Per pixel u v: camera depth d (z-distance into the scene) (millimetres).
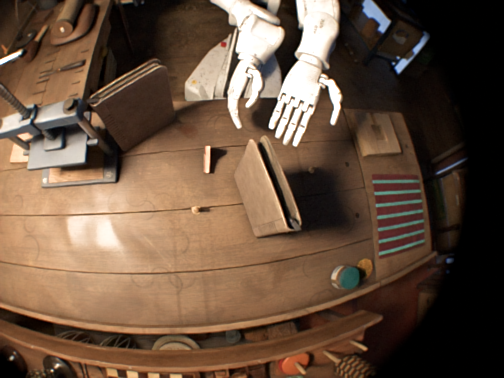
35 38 904
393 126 706
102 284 561
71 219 613
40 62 836
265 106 716
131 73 465
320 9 372
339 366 475
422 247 560
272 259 582
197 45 1821
